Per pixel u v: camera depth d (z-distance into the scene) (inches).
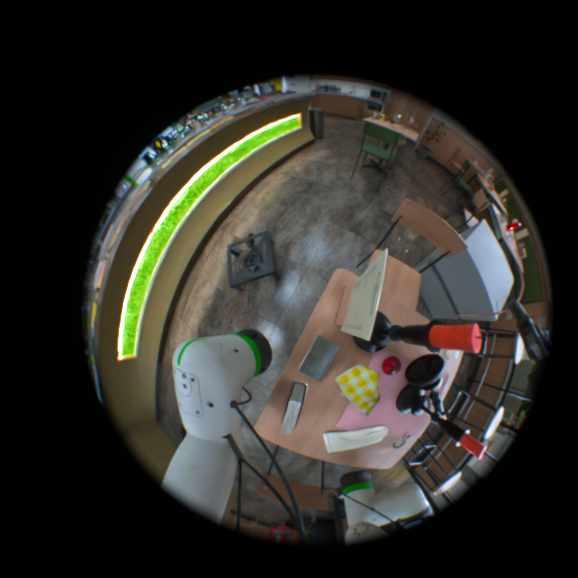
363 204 48.98
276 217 48.15
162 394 40.65
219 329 44.31
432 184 52.79
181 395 4.89
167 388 41.22
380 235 47.57
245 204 49.12
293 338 44.22
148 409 31.37
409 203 14.89
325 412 14.32
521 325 2.42
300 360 14.89
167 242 32.11
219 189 37.49
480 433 19.49
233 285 37.90
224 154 27.87
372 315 6.95
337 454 13.61
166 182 16.01
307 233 47.40
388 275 27.90
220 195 39.70
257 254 41.14
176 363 5.08
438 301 37.30
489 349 37.01
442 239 17.53
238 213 48.66
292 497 2.57
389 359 13.13
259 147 36.81
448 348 4.39
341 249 46.85
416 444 39.45
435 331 5.21
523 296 20.47
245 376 9.20
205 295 45.39
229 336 10.21
